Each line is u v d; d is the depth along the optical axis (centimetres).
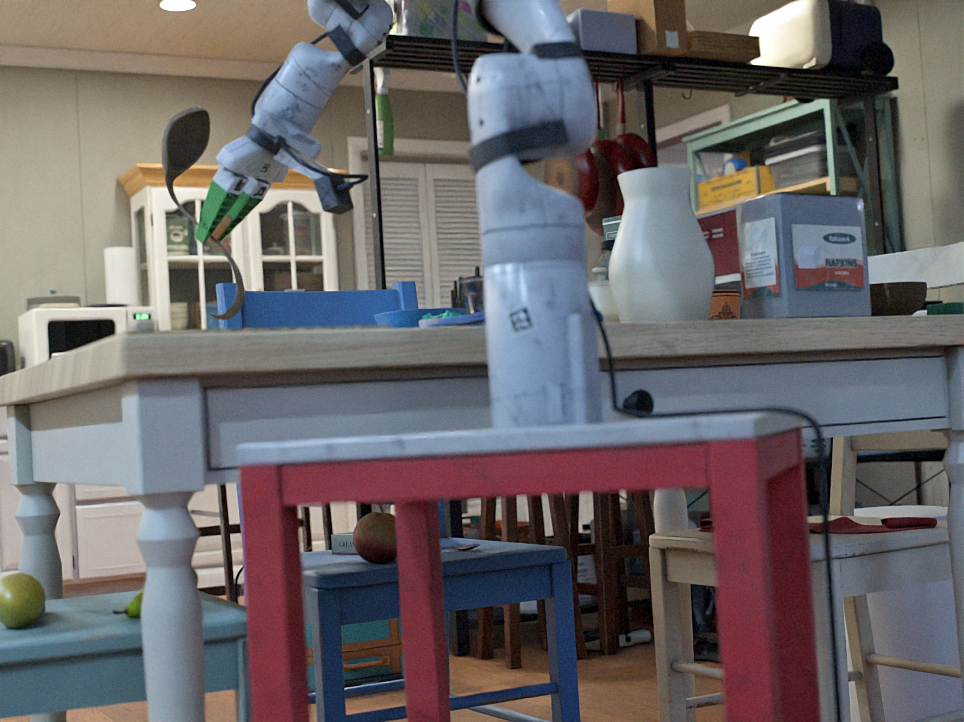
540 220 120.2
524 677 356.8
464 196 733.4
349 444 109.7
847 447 247.1
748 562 100.1
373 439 109.1
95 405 161.5
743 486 100.3
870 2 583.6
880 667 262.6
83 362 147.9
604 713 308.1
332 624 198.8
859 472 554.2
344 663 348.0
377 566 204.8
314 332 142.8
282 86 172.1
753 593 99.9
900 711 261.0
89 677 149.7
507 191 120.1
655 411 166.2
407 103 707.6
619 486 103.2
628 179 178.1
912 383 185.6
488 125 121.1
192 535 138.1
